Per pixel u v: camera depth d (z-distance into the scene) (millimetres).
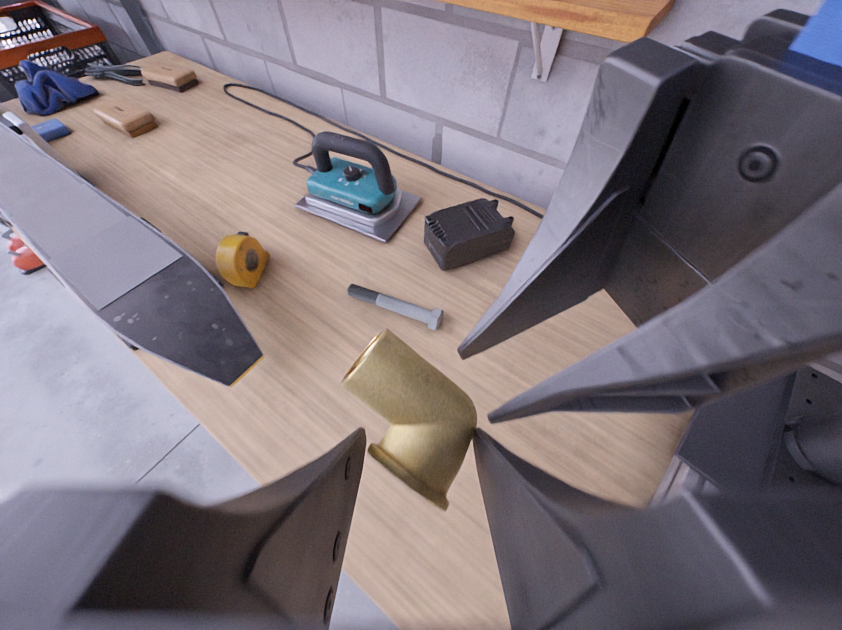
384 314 428
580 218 98
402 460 124
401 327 417
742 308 64
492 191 579
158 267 319
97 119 706
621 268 130
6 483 1057
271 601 59
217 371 305
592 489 316
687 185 85
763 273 60
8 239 1542
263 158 629
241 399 362
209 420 349
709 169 77
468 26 450
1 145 438
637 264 119
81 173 595
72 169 547
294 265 475
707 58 74
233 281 431
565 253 108
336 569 101
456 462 130
